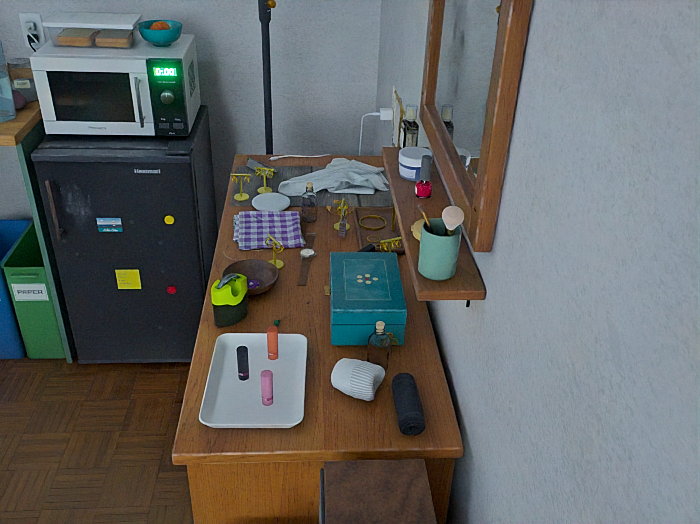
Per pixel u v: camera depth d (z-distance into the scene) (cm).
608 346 62.5
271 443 111.4
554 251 75.8
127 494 207.3
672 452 51.9
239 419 115.1
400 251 162.1
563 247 73.2
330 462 102.0
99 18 218.1
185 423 114.5
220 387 121.6
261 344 131.7
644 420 56.1
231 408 117.2
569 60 71.6
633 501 58.1
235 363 127.1
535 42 82.0
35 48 244.5
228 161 271.1
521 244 87.3
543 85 79.2
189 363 258.5
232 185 191.6
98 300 238.5
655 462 54.4
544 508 79.5
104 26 212.6
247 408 117.4
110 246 227.7
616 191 60.8
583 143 68.0
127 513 201.6
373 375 118.4
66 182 215.0
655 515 54.5
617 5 60.8
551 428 77.0
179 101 216.3
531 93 83.4
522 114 86.8
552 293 76.5
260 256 160.2
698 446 48.5
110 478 212.1
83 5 238.1
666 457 52.8
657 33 53.9
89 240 226.1
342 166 197.6
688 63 49.6
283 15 243.7
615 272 61.1
